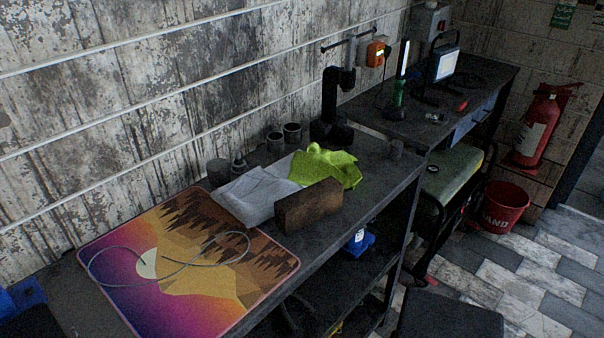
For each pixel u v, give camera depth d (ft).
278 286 2.485
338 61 4.366
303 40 3.773
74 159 2.551
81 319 2.290
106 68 2.460
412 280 5.965
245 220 2.841
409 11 5.109
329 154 3.590
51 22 2.120
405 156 3.676
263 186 3.193
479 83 5.278
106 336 2.203
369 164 3.572
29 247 2.562
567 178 6.831
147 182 3.082
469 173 5.470
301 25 3.662
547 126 5.576
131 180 2.960
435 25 5.105
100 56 2.400
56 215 2.616
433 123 4.346
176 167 3.243
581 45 5.158
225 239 2.807
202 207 3.088
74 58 2.290
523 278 5.970
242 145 3.749
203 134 3.316
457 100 4.854
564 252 6.388
